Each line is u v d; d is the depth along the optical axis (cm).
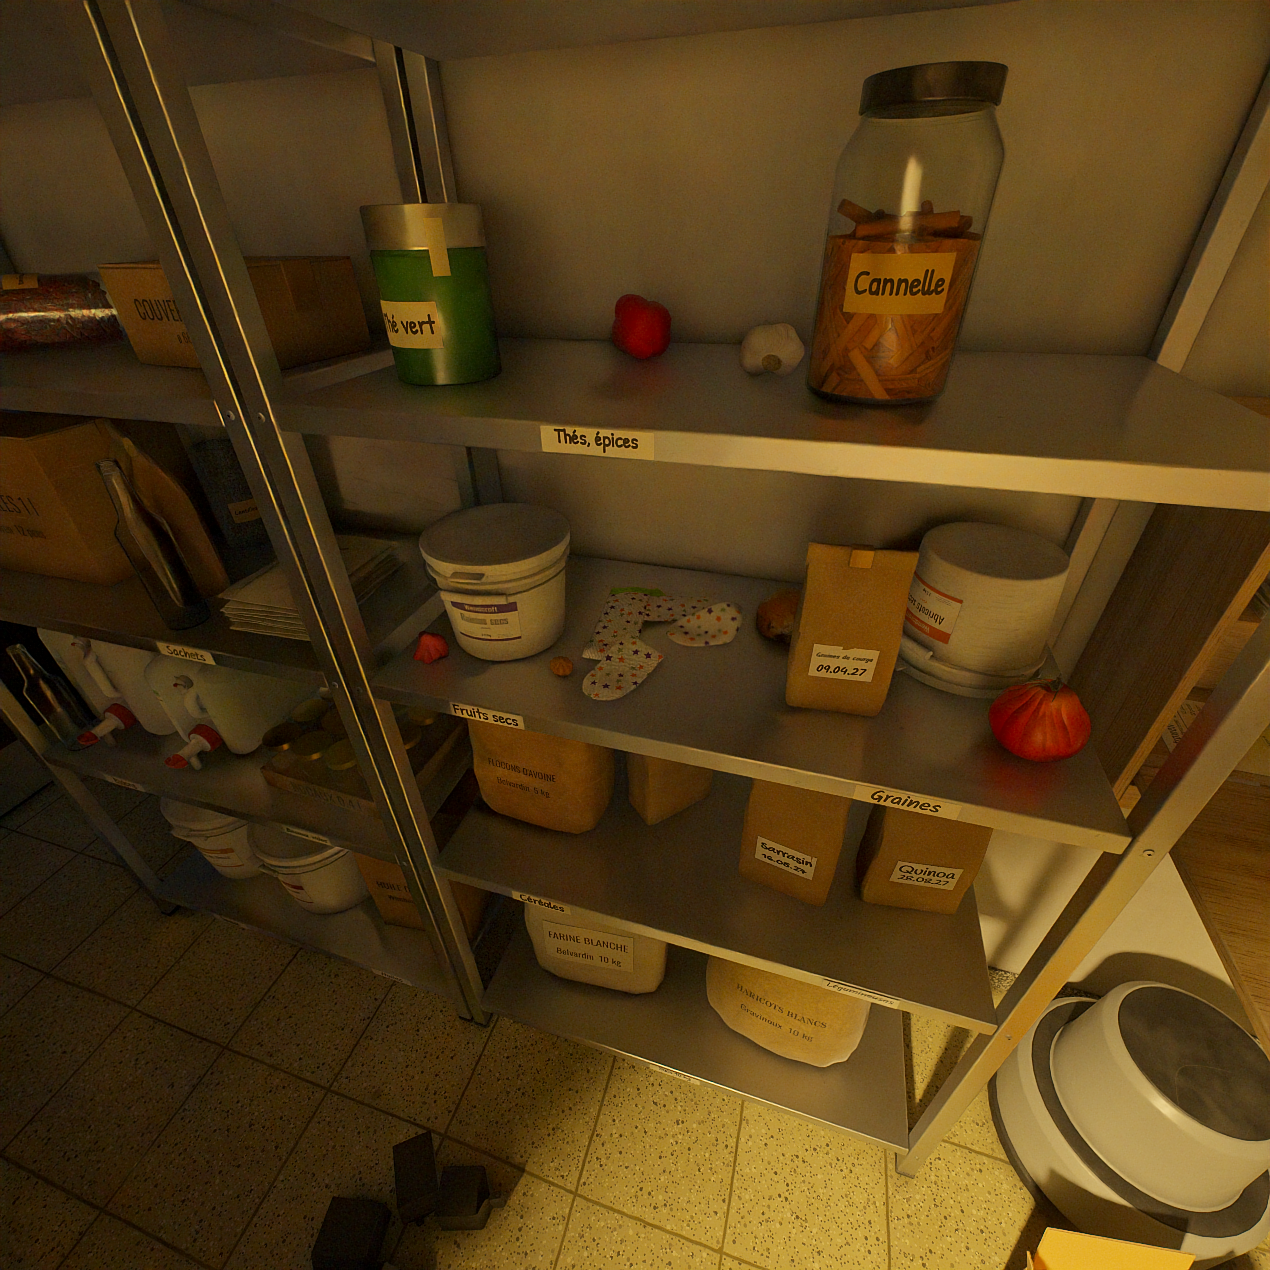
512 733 103.3
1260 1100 98.4
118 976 158.6
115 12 47.3
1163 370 68.2
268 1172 125.1
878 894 100.1
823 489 97.2
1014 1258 112.7
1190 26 60.9
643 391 64.9
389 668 88.0
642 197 82.6
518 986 143.0
